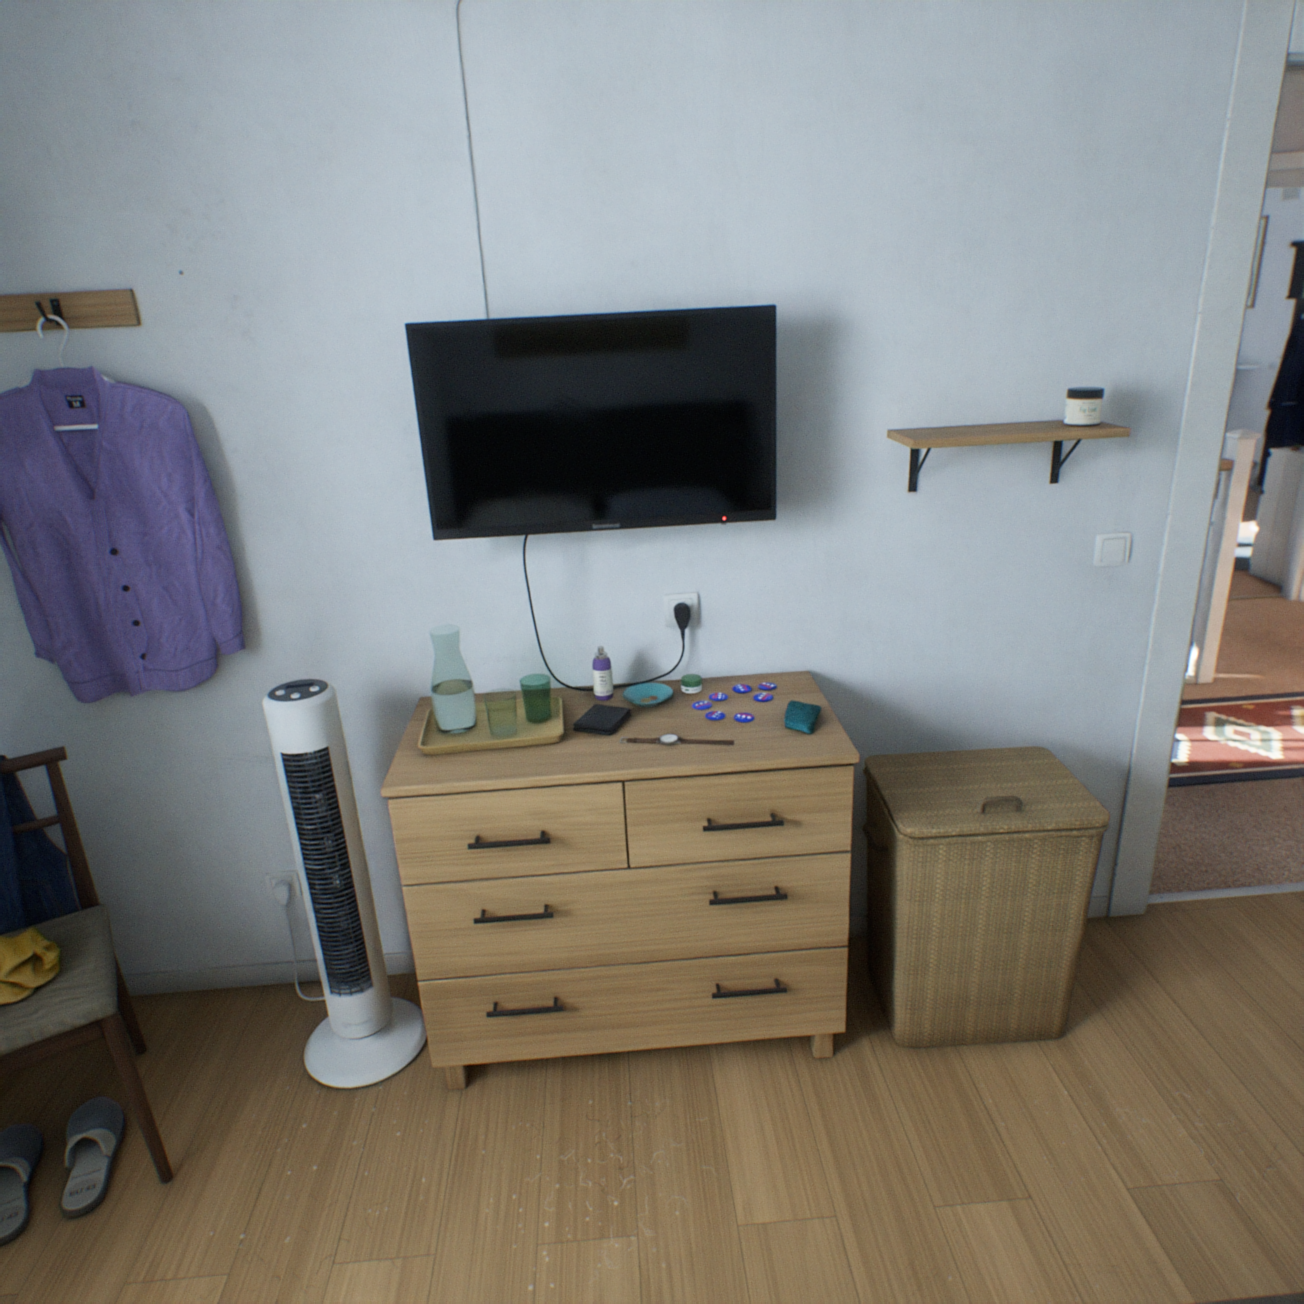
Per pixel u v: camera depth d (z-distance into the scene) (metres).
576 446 1.891
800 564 2.175
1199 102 1.890
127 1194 1.895
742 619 2.213
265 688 2.195
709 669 2.252
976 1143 1.914
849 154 1.881
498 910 1.907
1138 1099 1.998
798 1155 1.907
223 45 1.747
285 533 2.071
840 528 2.151
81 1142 2.002
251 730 2.229
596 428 1.881
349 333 1.936
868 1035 2.206
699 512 1.955
